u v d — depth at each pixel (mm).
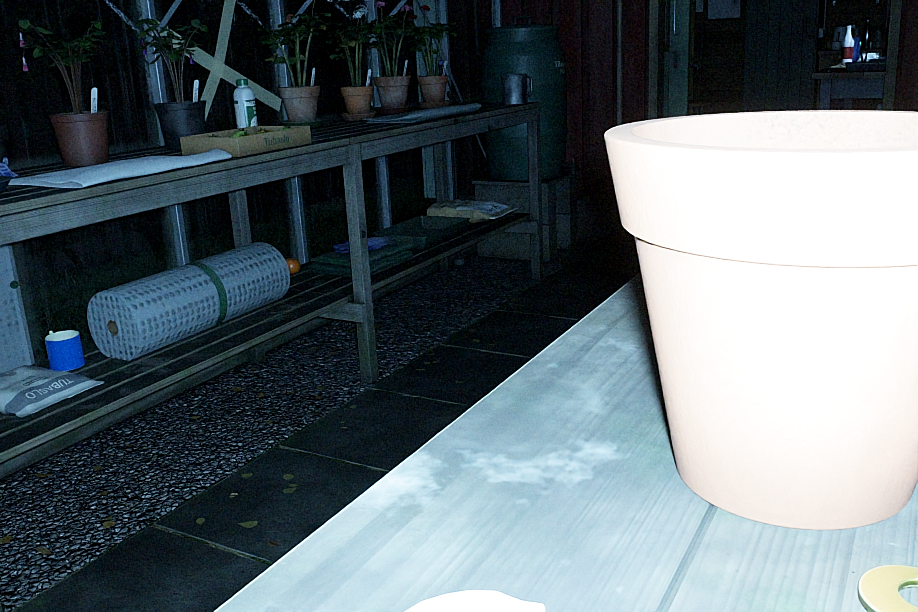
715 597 287
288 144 2359
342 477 2172
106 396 1983
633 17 4225
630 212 319
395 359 2988
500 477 374
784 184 262
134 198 1875
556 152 4168
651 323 348
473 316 3427
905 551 306
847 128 380
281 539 1904
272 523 1972
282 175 2296
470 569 309
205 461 2294
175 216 2727
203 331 2428
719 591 290
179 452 2353
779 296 283
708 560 307
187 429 2501
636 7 4205
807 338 286
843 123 381
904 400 296
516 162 4138
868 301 276
